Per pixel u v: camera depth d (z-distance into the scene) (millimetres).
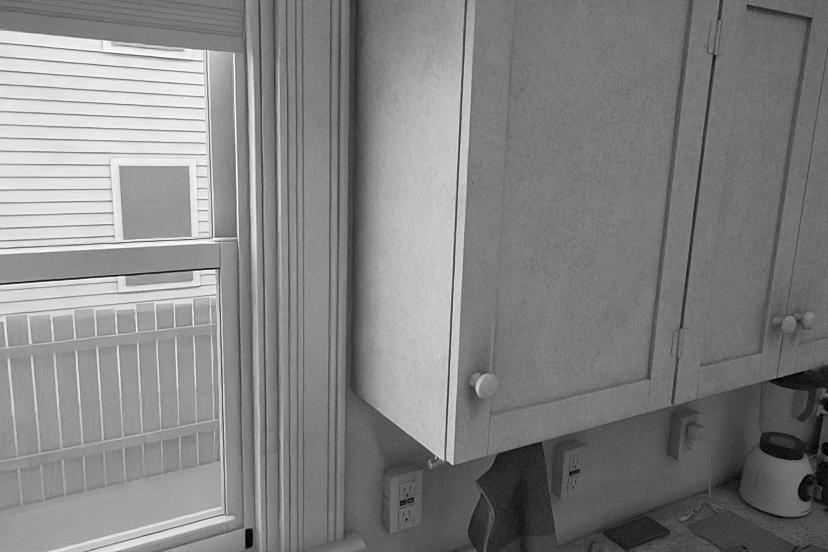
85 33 896
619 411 1094
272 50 1007
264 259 1065
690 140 1055
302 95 1030
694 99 1042
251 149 1039
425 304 952
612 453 1616
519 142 889
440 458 951
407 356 1009
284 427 1120
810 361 1380
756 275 1234
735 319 1227
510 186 896
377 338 1089
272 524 1164
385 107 1006
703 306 1155
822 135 1242
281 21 988
